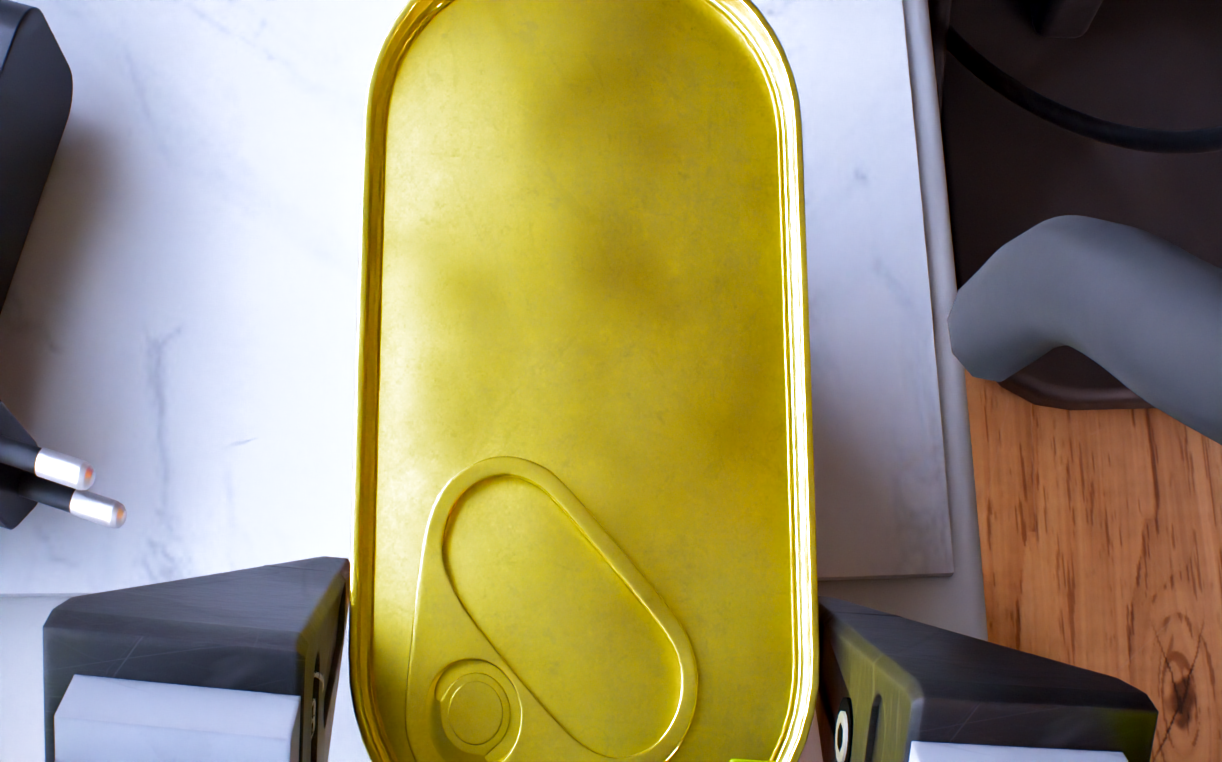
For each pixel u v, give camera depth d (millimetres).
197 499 294
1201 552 428
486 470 212
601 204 223
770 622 211
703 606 212
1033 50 453
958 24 454
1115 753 171
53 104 301
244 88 316
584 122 226
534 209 223
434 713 206
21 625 288
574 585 211
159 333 302
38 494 280
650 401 217
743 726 208
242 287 305
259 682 165
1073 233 60
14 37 280
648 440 216
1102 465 434
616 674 209
